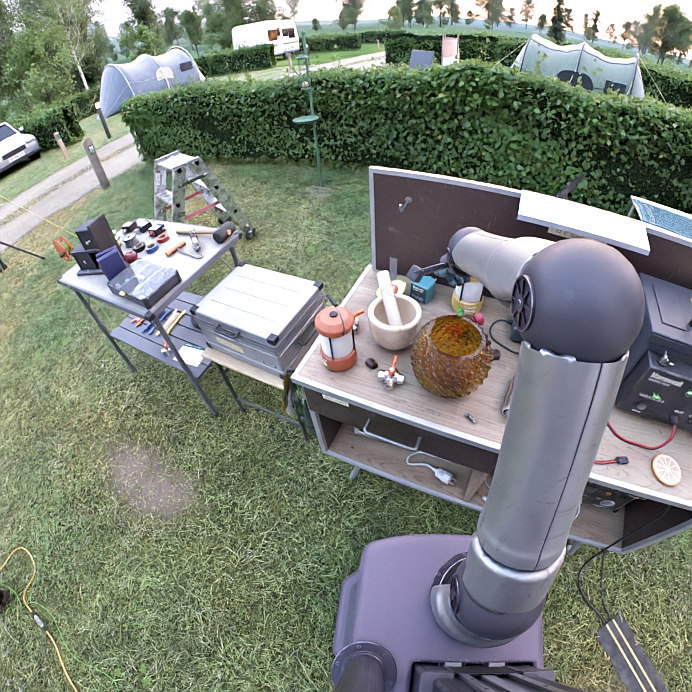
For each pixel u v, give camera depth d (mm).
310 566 1160
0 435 1596
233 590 1117
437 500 1302
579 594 984
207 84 3312
